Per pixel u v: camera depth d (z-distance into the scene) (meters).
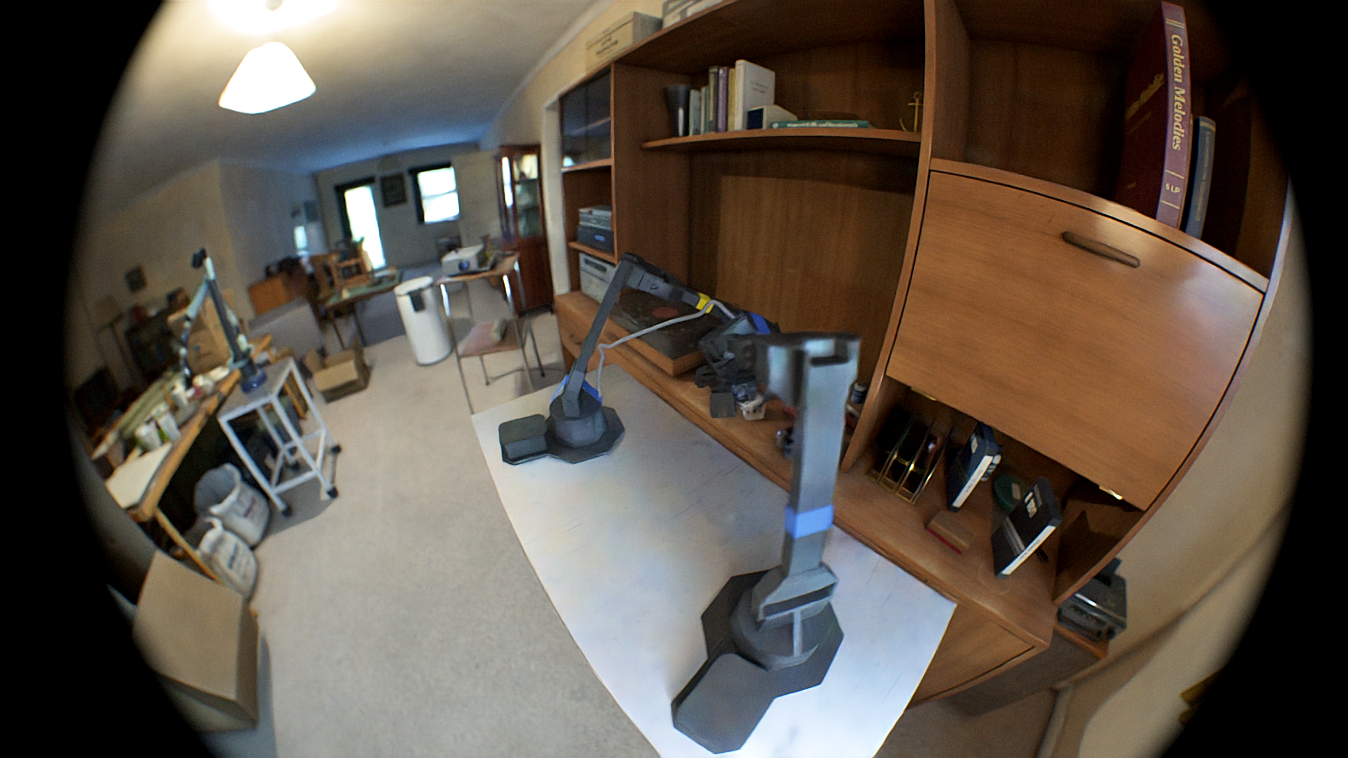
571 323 1.632
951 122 0.440
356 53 1.102
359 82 1.503
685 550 0.528
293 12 0.454
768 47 0.778
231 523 0.618
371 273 2.265
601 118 1.402
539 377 2.381
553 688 0.726
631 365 1.201
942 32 0.320
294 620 0.568
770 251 1.133
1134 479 0.220
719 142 0.929
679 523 0.579
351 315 3.559
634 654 0.364
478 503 1.372
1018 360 0.376
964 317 0.436
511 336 1.882
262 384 0.899
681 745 0.251
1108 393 0.260
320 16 0.601
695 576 0.484
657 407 0.889
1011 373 0.389
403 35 1.161
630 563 0.501
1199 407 0.131
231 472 0.750
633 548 0.528
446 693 0.613
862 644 0.356
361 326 3.206
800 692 0.307
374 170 4.725
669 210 1.334
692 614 0.425
